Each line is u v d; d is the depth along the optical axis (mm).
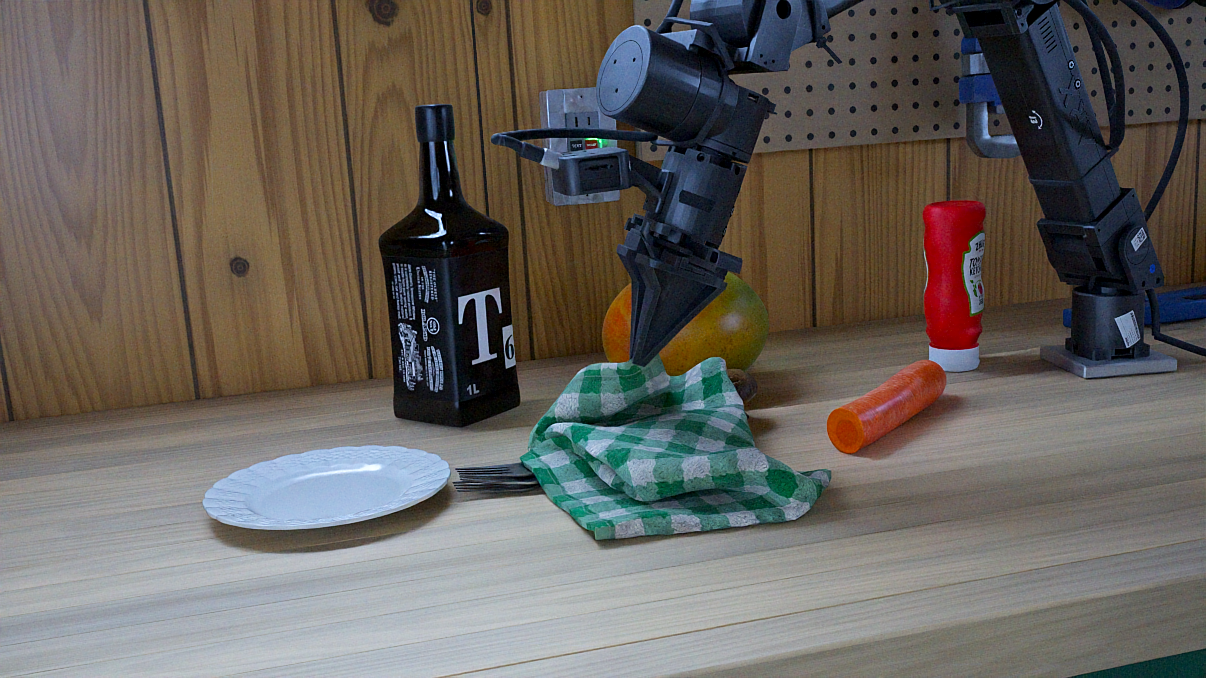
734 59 790
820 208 1301
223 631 636
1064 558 665
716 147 794
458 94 1175
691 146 795
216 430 1041
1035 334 1222
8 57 1063
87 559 753
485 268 1003
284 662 596
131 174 1108
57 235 1100
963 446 873
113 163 1102
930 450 869
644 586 662
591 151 802
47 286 1106
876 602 624
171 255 1130
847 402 1010
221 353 1159
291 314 1170
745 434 850
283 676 582
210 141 1121
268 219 1148
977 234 1061
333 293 1177
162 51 1096
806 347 1225
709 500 769
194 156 1120
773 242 1293
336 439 990
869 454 868
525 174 1207
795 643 584
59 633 646
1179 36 1352
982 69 1224
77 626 654
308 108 1139
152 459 964
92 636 640
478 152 1190
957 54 1282
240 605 669
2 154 1076
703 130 782
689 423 839
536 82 1193
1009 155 1253
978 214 1055
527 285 1229
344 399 1124
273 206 1147
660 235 836
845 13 1240
